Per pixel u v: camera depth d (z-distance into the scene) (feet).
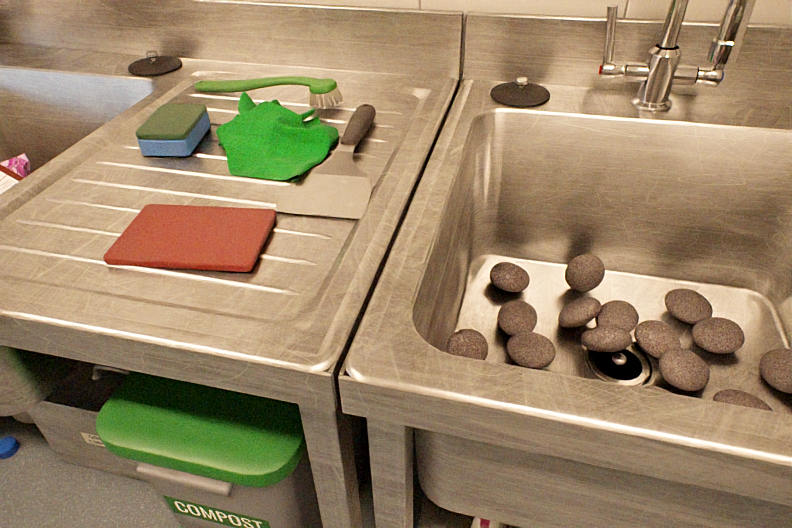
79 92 3.235
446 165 2.270
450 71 2.968
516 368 1.444
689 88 2.735
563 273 3.060
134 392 2.596
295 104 2.815
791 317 2.639
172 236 1.901
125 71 3.165
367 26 2.931
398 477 1.803
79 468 4.539
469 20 2.789
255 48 3.162
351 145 2.349
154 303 1.665
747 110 2.601
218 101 2.870
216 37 3.180
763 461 1.243
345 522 2.091
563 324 2.671
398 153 2.358
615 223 2.884
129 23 3.262
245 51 3.188
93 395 3.980
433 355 1.484
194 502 2.744
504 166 2.851
